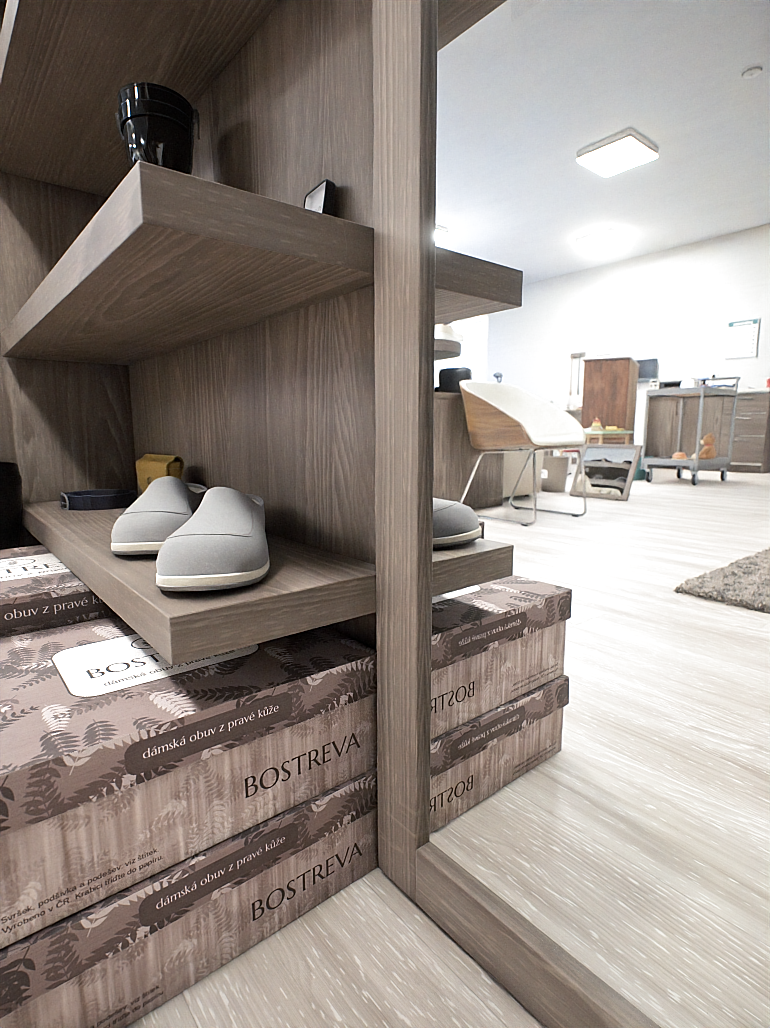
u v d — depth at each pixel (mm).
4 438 1075
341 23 540
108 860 424
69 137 897
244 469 805
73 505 995
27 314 778
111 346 926
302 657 559
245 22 646
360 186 543
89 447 1170
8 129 873
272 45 636
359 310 563
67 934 404
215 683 501
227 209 413
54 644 593
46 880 398
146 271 492
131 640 604
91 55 702
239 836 492
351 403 590
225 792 480
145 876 444
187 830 462
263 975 490
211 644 447
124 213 406
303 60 593
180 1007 463
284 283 534
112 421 1193
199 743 455
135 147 672
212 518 528
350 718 560
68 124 859
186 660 435
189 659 436
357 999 469
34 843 390
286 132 632
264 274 503
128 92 662
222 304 622
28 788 379
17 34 664
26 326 795
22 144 919
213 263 470
